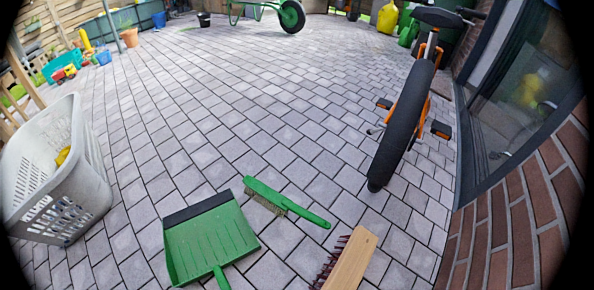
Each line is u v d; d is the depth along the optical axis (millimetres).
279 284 364
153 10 2299
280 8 1619
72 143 285
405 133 294
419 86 293
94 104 812
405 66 1499
